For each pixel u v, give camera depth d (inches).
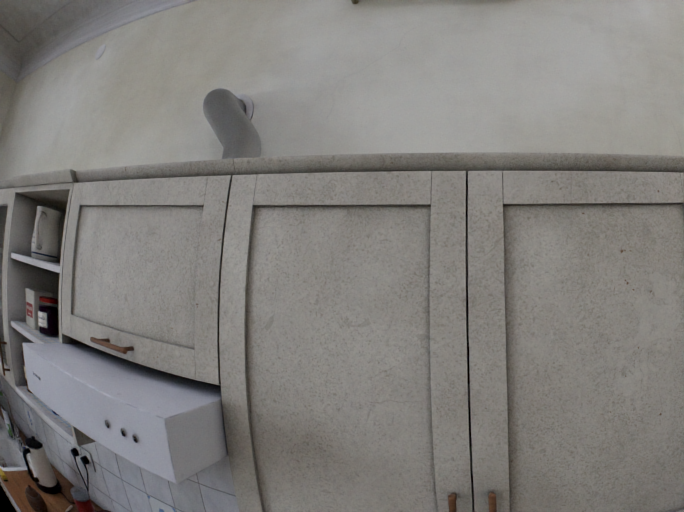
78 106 35.50
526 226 23.69
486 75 40.16
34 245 20.60
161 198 21.76
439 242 22.73
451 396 20.46
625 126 39.84
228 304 20.53
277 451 18.63
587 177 24.49
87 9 36.64
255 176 22.83
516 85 40.10
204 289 20.56
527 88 40.10
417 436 19.91
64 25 36.16
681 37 44.06
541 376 21.42
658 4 45.28
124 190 21.53
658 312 22.87
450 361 20.99
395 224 23.12
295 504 17.69
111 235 20.76
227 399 18.86
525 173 24.25
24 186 19.77
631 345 22.23
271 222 22.47
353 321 21.40
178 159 35.11
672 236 24.23
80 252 19.89
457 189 23.65
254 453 18.32
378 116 38.07
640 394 21.44
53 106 34.99
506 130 38.65
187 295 20.57
